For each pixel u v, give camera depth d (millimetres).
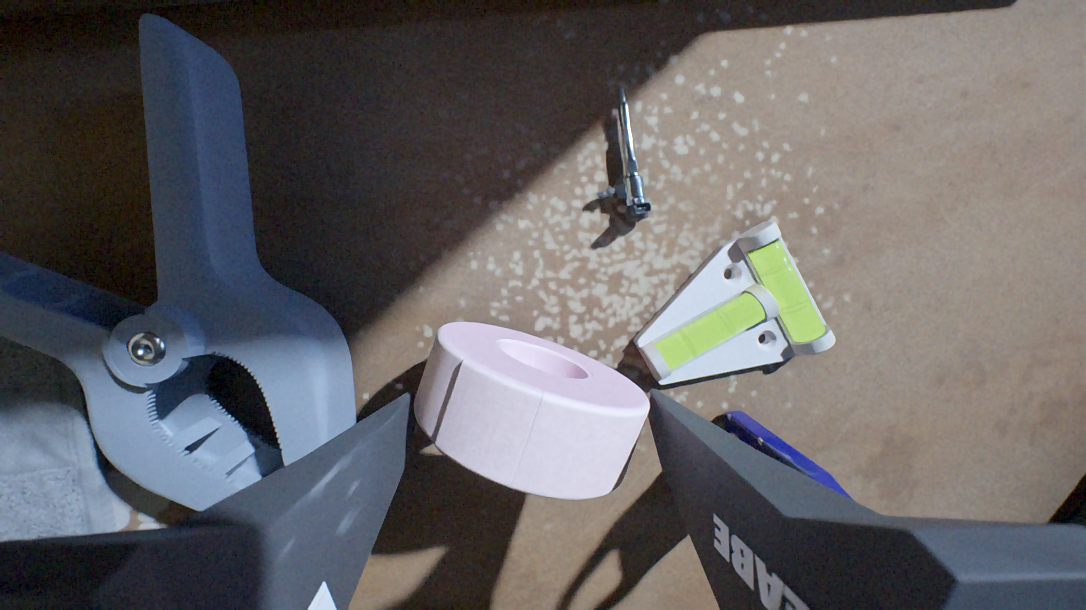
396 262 158
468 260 159
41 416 155
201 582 52
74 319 124
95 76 152
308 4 151
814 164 158
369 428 97
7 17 147
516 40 153
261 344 128
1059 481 169
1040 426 167
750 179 158
